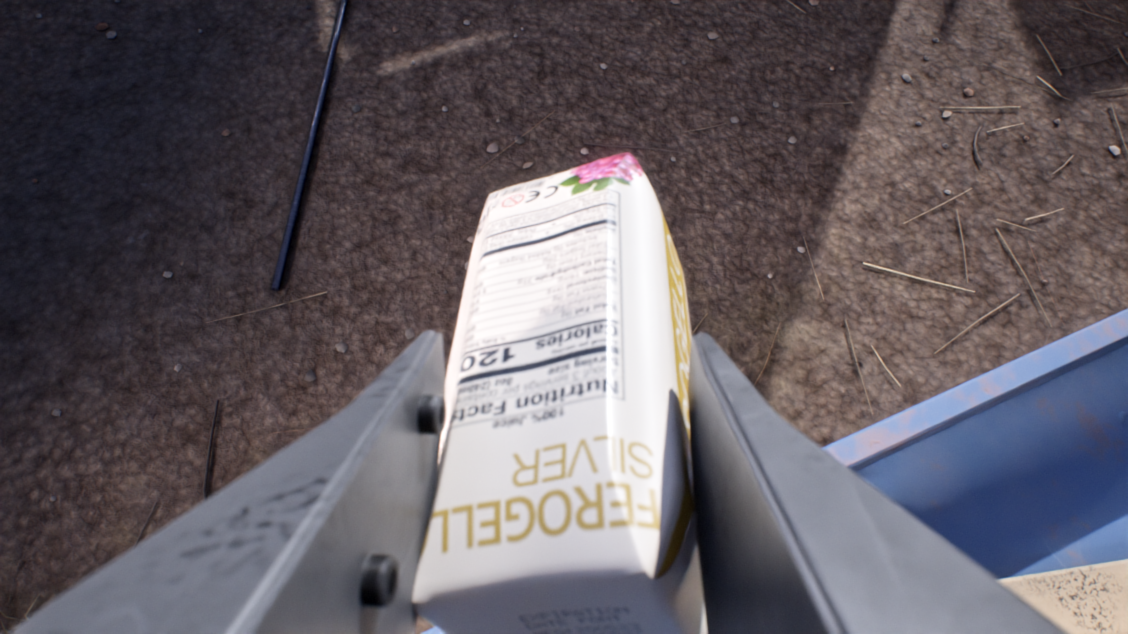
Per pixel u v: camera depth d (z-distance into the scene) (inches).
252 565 2.58
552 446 4.31
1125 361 13.10
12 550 35.51
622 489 3.99
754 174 48.25
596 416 4.33
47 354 39.97
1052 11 56.89
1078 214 48.41
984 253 46.52
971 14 56.24
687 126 49.72
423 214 45.39
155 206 44.52
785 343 42.88
